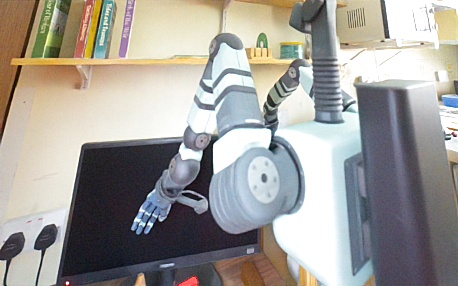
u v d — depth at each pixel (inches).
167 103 37.89
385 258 12.76
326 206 14.20
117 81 35.35
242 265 28.65
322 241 13.87
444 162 15.54
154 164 28.44
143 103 36.30
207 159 29.81
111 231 26.00
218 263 30.07
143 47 38.07
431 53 78.72
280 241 16.41
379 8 48.37
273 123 40.01
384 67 65.40
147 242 26.44
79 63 27.16
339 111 19.96
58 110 31.47
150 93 37.06
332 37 21.57
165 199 21.01
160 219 23.59
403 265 12.11
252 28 48.50
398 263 12.29
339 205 14.51
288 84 34.63
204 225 28.00
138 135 35.07
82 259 24.91
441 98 75.46
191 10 43.24
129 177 27.58
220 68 20.61
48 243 26.94
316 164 15.01
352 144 16.64
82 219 25.72
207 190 28.97
